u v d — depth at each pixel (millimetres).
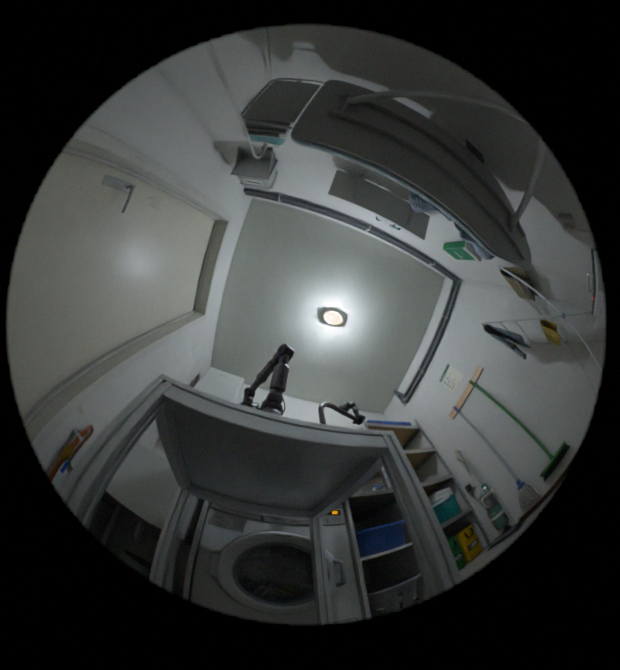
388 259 1872
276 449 355
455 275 1635
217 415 286
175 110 232
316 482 407
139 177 381
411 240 1402
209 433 340
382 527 454
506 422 693
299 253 1831
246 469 381
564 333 322
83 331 376
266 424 311
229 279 1868
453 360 1545
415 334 2127
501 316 1038
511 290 935
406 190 733
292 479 398
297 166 860
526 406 559
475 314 1374
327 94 204
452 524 531
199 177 719
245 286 1897
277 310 1981
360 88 188
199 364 1732
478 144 187
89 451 76
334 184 799
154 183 489
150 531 268
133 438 167
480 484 600
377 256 1861
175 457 326
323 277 1907
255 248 1795
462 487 747
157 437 959
